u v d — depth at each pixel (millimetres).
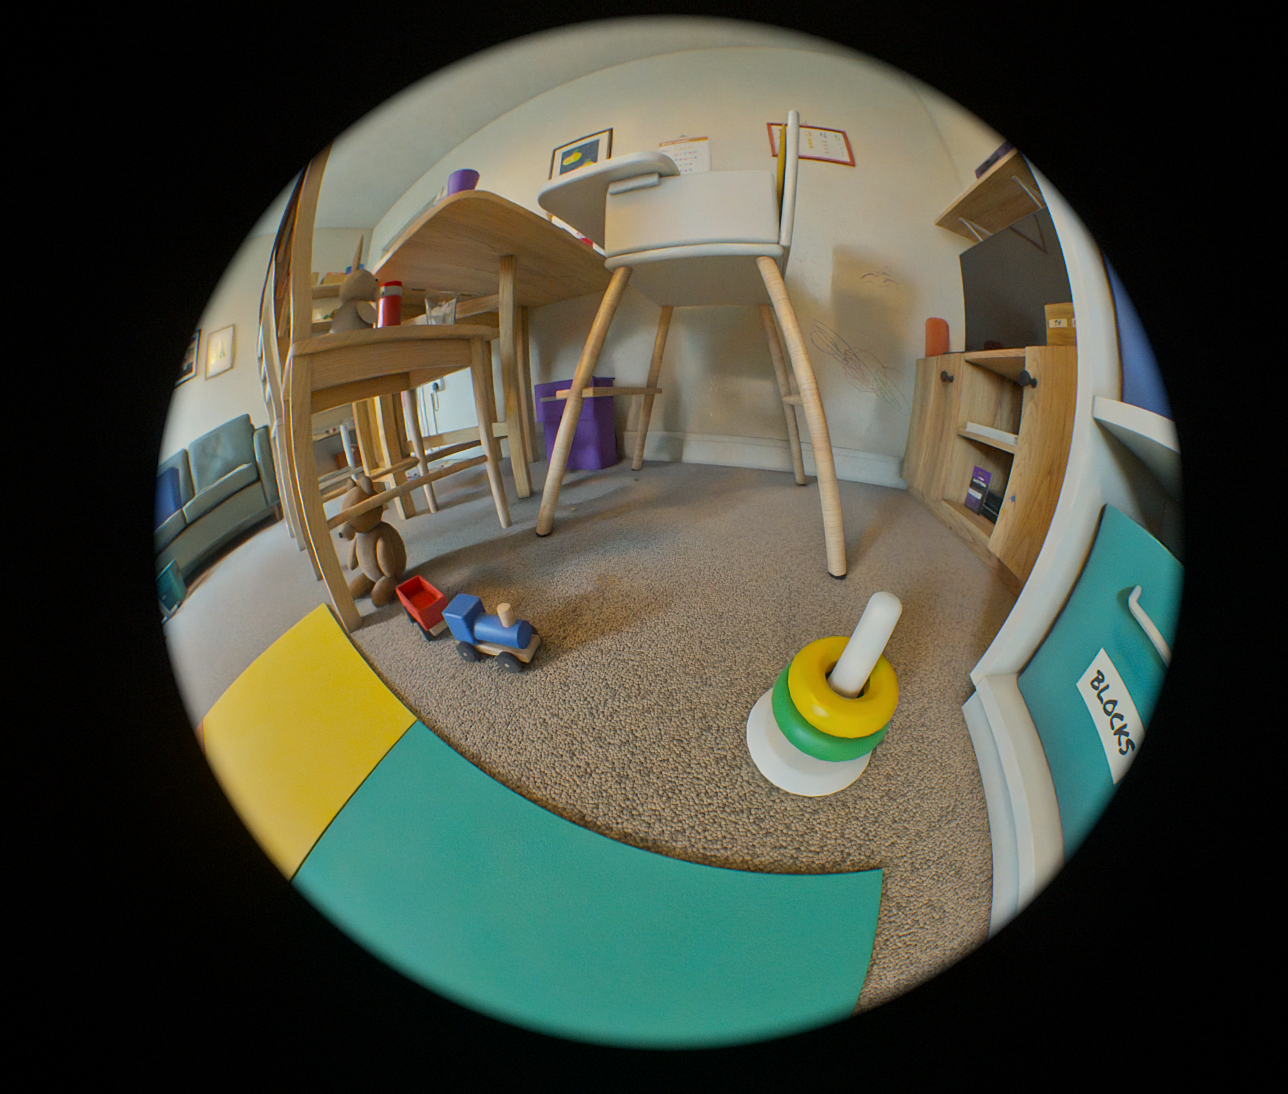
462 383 1326
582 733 235
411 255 325
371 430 726
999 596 351
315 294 693
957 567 455
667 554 534
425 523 670
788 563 501
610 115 445
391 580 375
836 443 973
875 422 890
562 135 528
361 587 357
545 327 1078
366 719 179
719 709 261
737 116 385
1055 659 97
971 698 188
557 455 537
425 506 796
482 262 500
